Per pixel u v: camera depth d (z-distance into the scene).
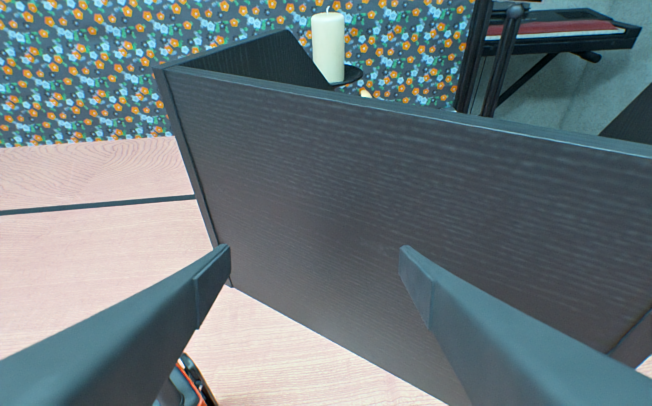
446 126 0.180
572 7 1.560
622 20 1.511
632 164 0.146
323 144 0.233
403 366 0.337
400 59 0.786
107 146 0.822
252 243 0.364
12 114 0.789
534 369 0.061
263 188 0.298
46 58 0.723
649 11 1.390
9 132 0.815
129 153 0.788
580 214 0.168
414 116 0.187
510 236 0.196
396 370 0.349
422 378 0.330
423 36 0.759
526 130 0.166
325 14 0.583
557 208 0.173
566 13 1.412
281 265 0.356
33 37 0.697
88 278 0.483
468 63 0.775
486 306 0.086
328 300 0.344
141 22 0.697
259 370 0.368
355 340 0.360
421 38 0.761
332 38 0.581
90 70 0.745
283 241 0.328
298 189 0.274
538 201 0.176
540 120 1.908
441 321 0.102
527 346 0.067
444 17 0.738
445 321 0.099
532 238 0.189
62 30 0.694
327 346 0.387
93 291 0.464
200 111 0.286
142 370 0.075
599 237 0.170
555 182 0.166
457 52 0.787
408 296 0.274
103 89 0.772
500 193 0.185
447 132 0.182
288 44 0.412
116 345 0.067
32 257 0.522
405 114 0.189
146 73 0.758
